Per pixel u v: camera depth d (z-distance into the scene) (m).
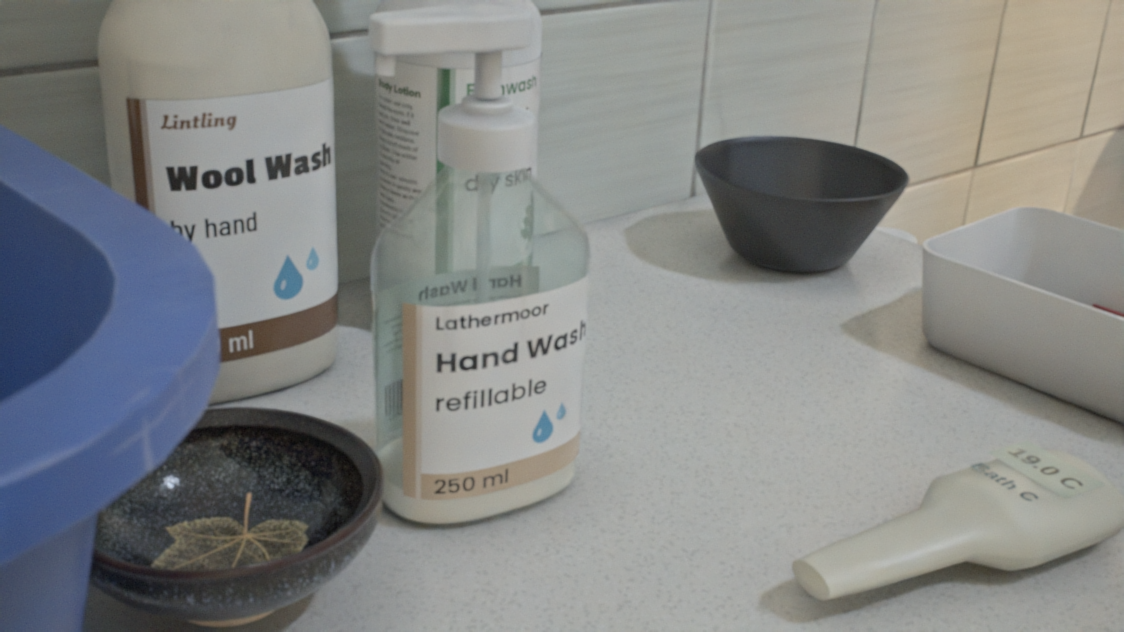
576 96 0.692
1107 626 0.412
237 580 0.349
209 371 0.230
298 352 0.523
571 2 0.666
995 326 0.563
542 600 0.409
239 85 0.465
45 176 0.294
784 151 0.723
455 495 0.434
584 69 0.689
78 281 0.266
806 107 0.823
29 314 0.286
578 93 0.692
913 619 0.410
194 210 0.474
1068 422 0.538
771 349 0.588
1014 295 0.550
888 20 0.847
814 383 0.558
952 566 0.438
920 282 0.672
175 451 0.421
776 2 0.769
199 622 0.386
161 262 0.252
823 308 0.634
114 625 0.386
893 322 0.623
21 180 0.291
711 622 0.403
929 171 0.944
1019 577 0.434
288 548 0.405
